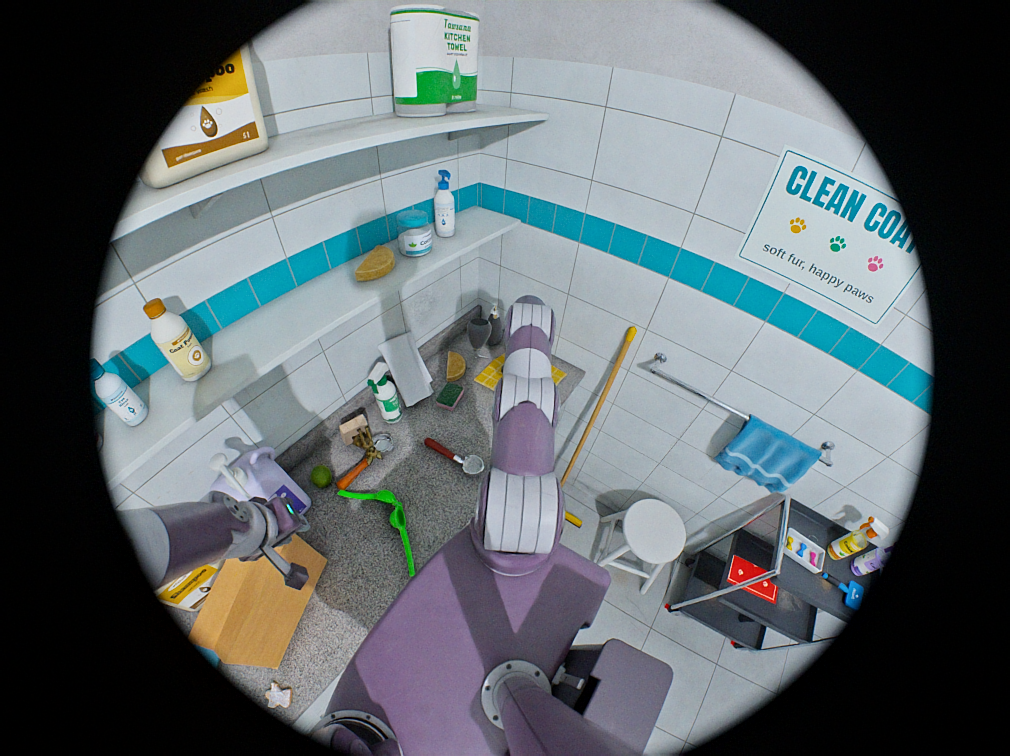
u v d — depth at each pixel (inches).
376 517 34.90
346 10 19.33
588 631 55.21
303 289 29.06
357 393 43.50
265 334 24.55
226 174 13.29
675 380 40.45
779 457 36.19
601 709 10.27
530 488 15.41
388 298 40.50
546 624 16.16
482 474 39.70
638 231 35.66
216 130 13.16
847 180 20.87
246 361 22.40
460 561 18.26
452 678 13.97
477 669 14.38
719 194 28.50
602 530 69.41
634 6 22.26
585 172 35.02
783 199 25.18
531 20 27.51
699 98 24.40
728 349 37.06
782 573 35.07
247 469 27.66
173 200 11.51
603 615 57.31
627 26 23.76
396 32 19.95
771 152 23.61
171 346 18.08
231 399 28.05
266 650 21.98
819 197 23.12
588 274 42.81
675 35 22.26
